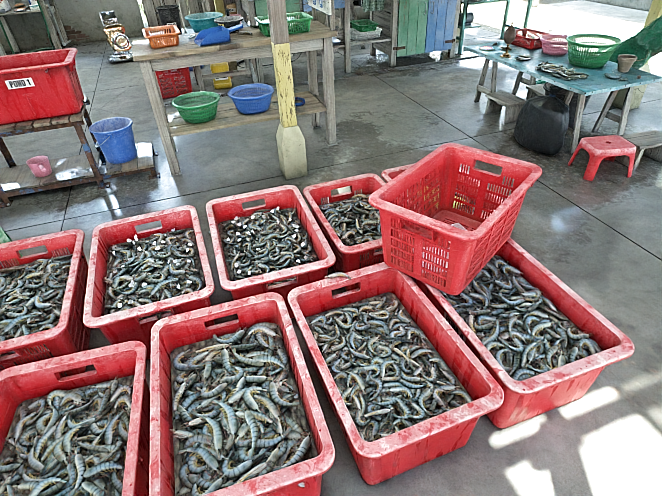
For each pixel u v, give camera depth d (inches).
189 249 81.25
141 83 198.06
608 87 112.52
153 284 74.57
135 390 53.34
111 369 59.56
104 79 205.67
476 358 54.99
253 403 53.66
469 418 48.83
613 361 54.08
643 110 148.59
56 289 73.47
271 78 195.73
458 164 75.49
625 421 60.86
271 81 192.20
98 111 170.84
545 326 61.60
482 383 53.37
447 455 58.14
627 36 227.91
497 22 267.88
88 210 111.92
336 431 61.49
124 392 57.79
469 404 49.96
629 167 112.23
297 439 51.36
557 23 258.78
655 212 100.59
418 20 193.85
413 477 56.08
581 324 62.29
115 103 177.57
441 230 55.76
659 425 60.19
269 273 69.70
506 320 64.34
